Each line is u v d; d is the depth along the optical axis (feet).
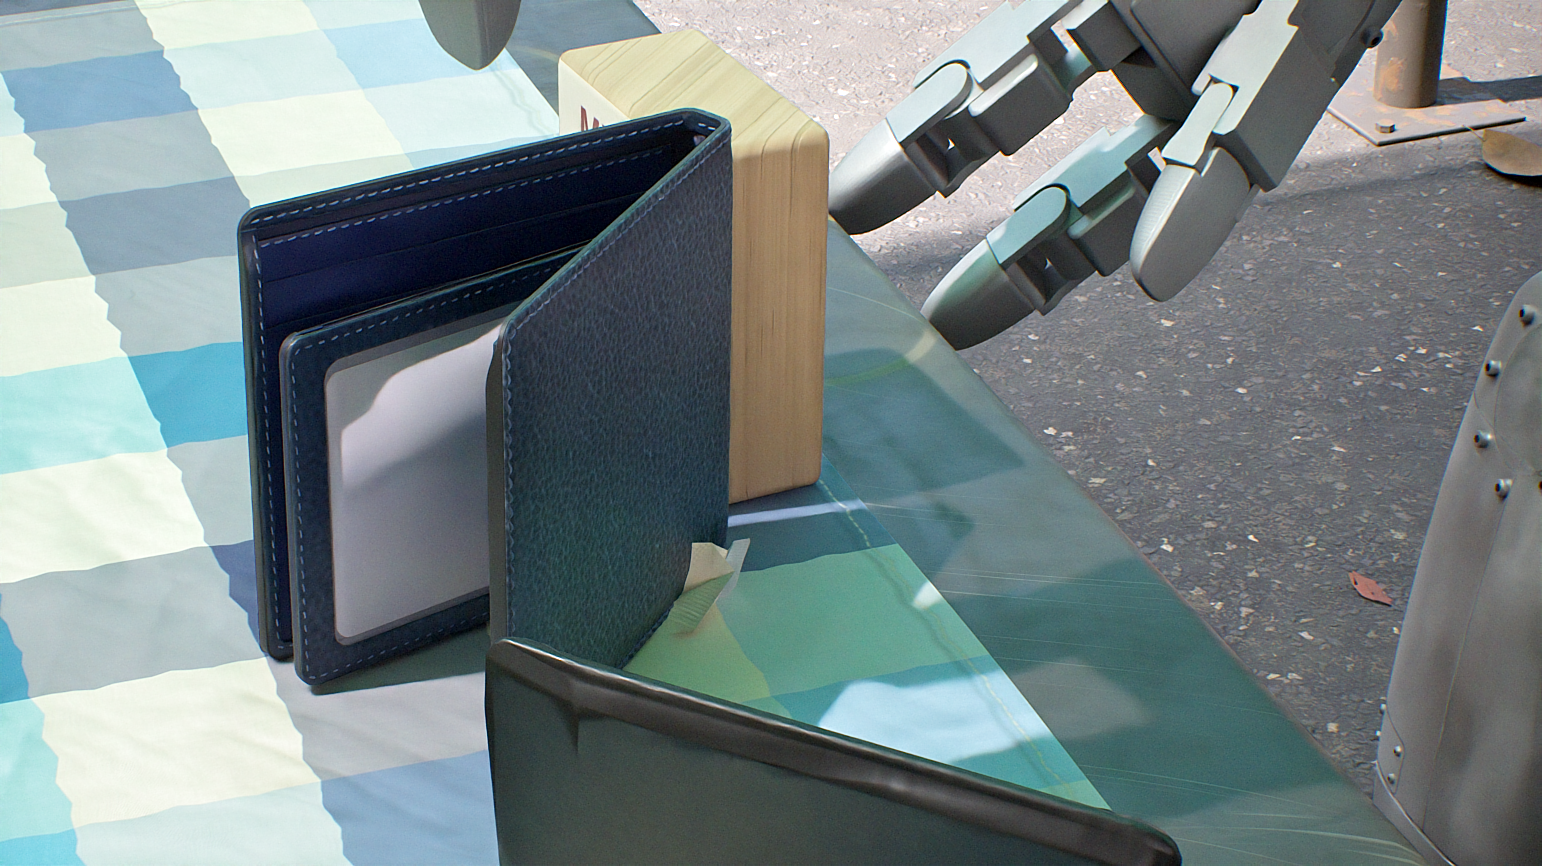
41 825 2.082
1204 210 3.112
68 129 3.032
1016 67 3.196
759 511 2.419
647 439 2.187
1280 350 8.357
